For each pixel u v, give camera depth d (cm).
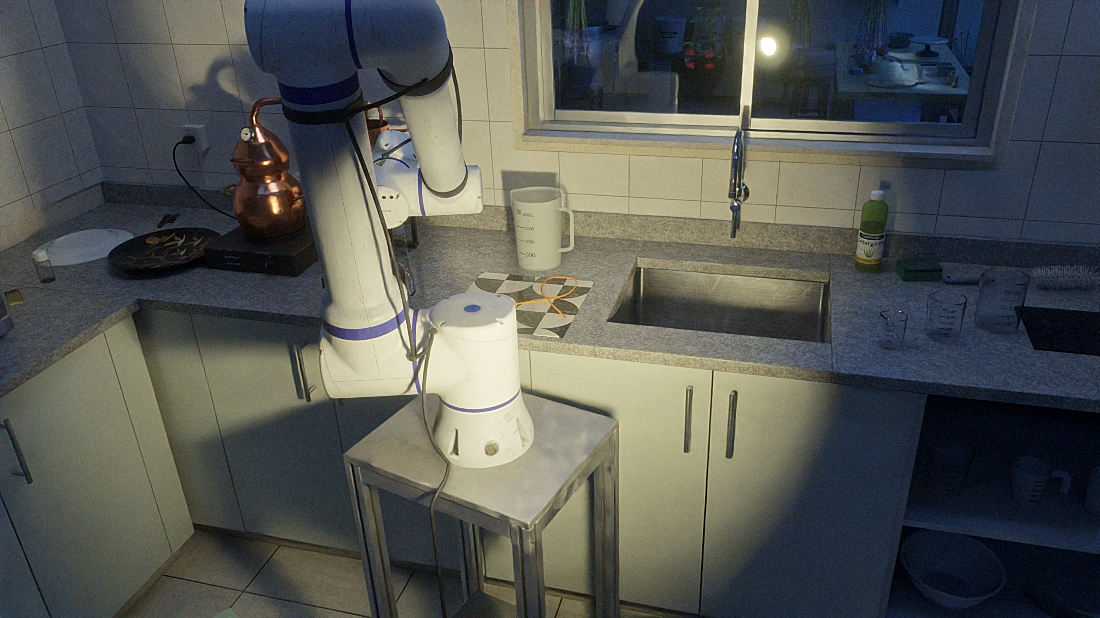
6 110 248.5
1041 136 202.4
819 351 181.3
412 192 172.2
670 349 184.4
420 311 156.5
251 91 255.8
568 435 167.5
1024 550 231.8
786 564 202.7
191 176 275.8
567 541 218.7
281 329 213.5
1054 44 193.3
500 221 249.8
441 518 227.5
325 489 234.8
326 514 239.2
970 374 171.0
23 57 252.3
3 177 249.5
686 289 229.8
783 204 226.6
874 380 172.2
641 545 212.5
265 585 246.6
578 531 216.2
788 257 225.9
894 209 219.3
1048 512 192.2
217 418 234.1
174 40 255.3
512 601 237.7
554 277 218.8
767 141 222.4
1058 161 203.8
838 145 216.8
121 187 283.1
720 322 231.4
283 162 227.1
